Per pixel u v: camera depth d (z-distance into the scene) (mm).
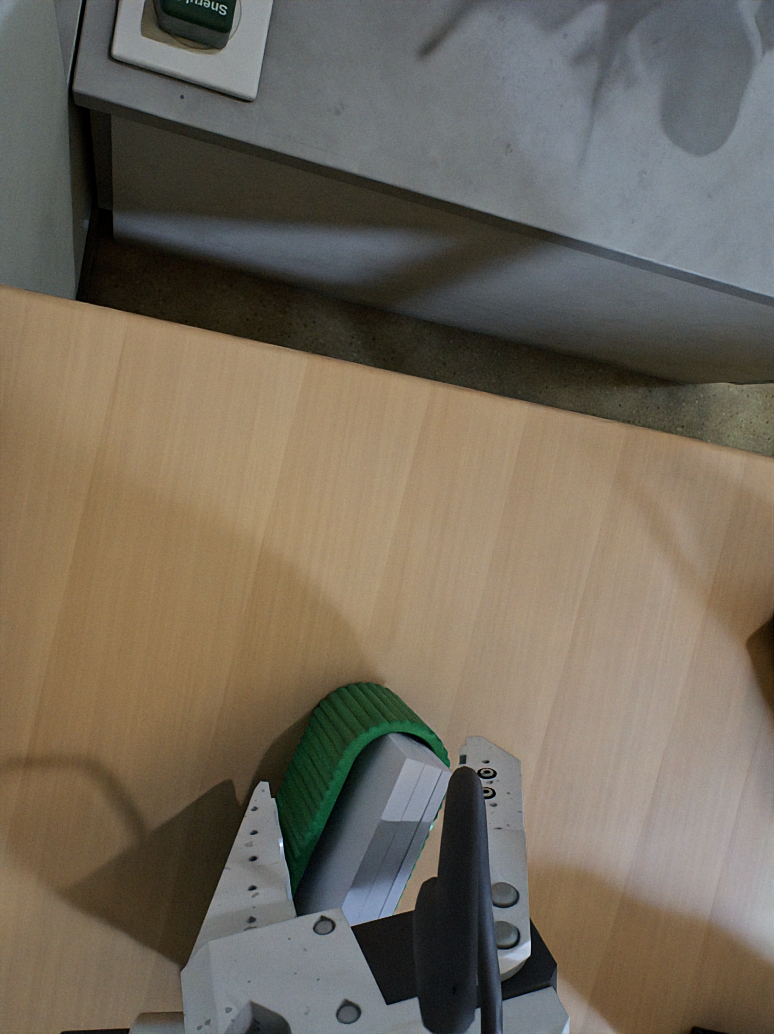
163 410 231
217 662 242
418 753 217
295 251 806
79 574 229
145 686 237
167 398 231
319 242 754
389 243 713
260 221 720
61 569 227
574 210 596
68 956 238
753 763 302
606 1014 294
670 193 617
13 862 231
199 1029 154
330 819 233
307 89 535
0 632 224
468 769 114
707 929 303
